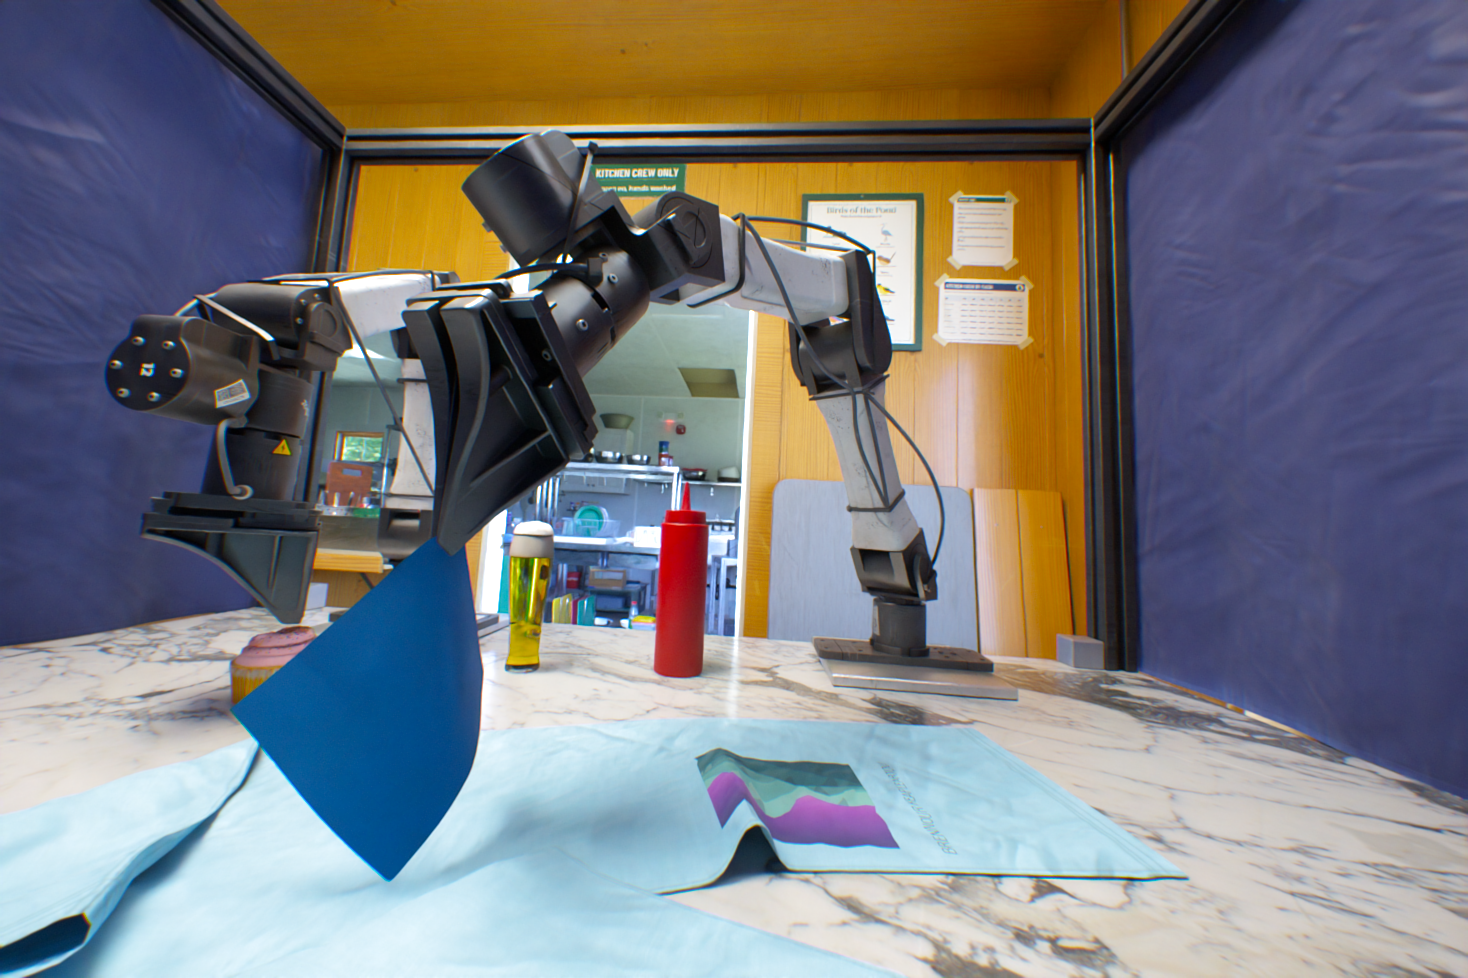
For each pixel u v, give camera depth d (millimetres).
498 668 533
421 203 1880
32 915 170
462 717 253
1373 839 299
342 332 470
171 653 524
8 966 159
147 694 415
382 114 1937
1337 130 461
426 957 166
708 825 270
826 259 491
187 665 490
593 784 310
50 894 182
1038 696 537
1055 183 1650
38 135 528
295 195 806
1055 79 1678
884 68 1675
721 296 412
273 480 415
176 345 343
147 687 430
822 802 303
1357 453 432
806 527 1550
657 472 3625
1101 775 363
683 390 5974
